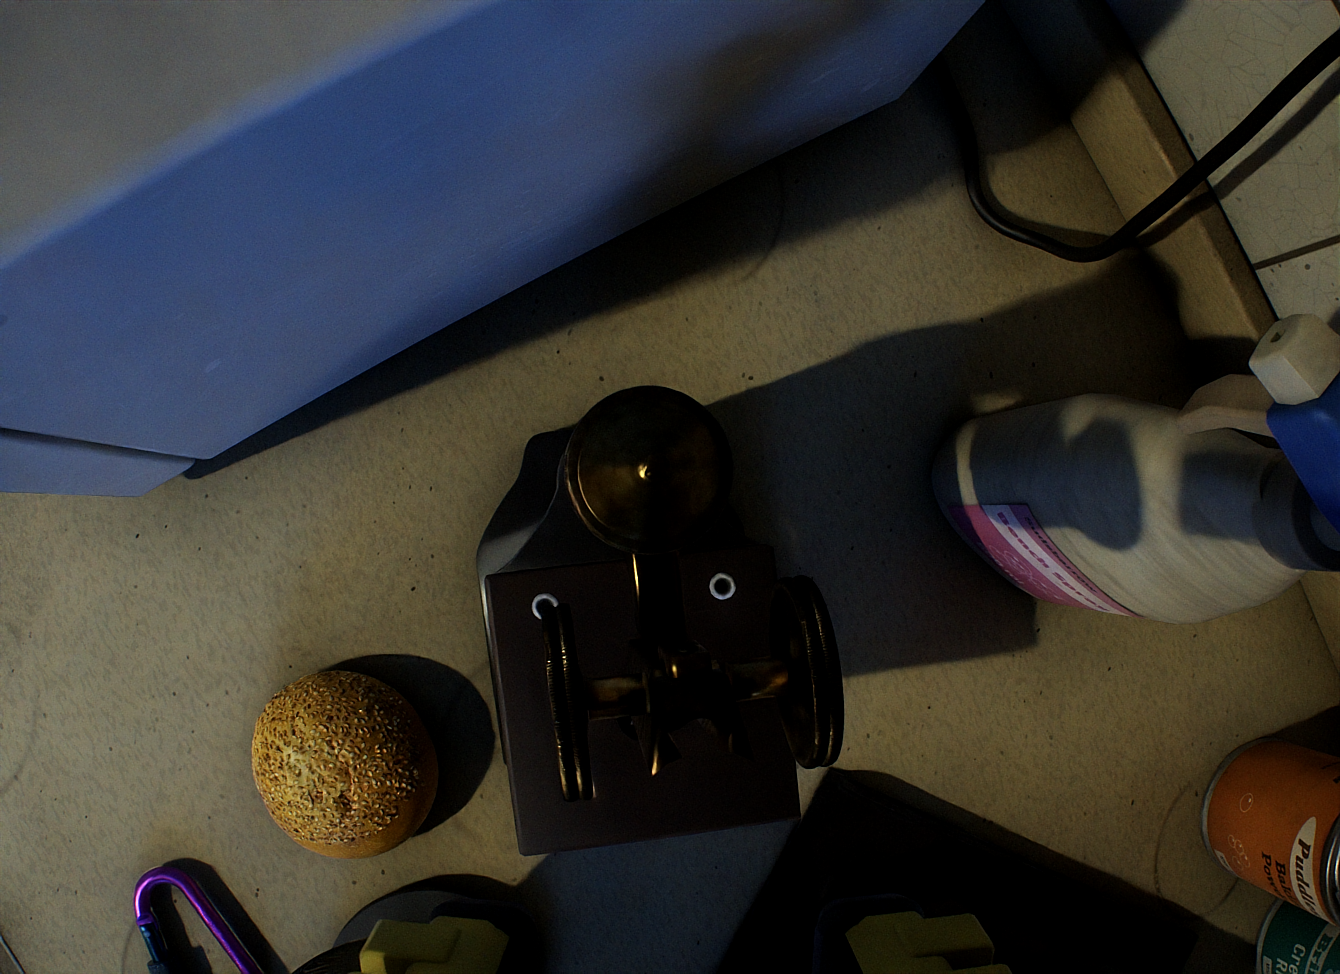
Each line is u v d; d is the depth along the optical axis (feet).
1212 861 1.582
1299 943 1.493
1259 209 1.346
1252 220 1.371
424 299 1.184
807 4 0.875
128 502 1.381
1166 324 1.583
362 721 1.318
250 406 1.201
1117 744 1.561
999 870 1.522
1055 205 1.562
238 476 1.402
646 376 1.477
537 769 1.096
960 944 0.403
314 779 1.294
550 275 1.462
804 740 0.750
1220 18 1.221
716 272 1.492
